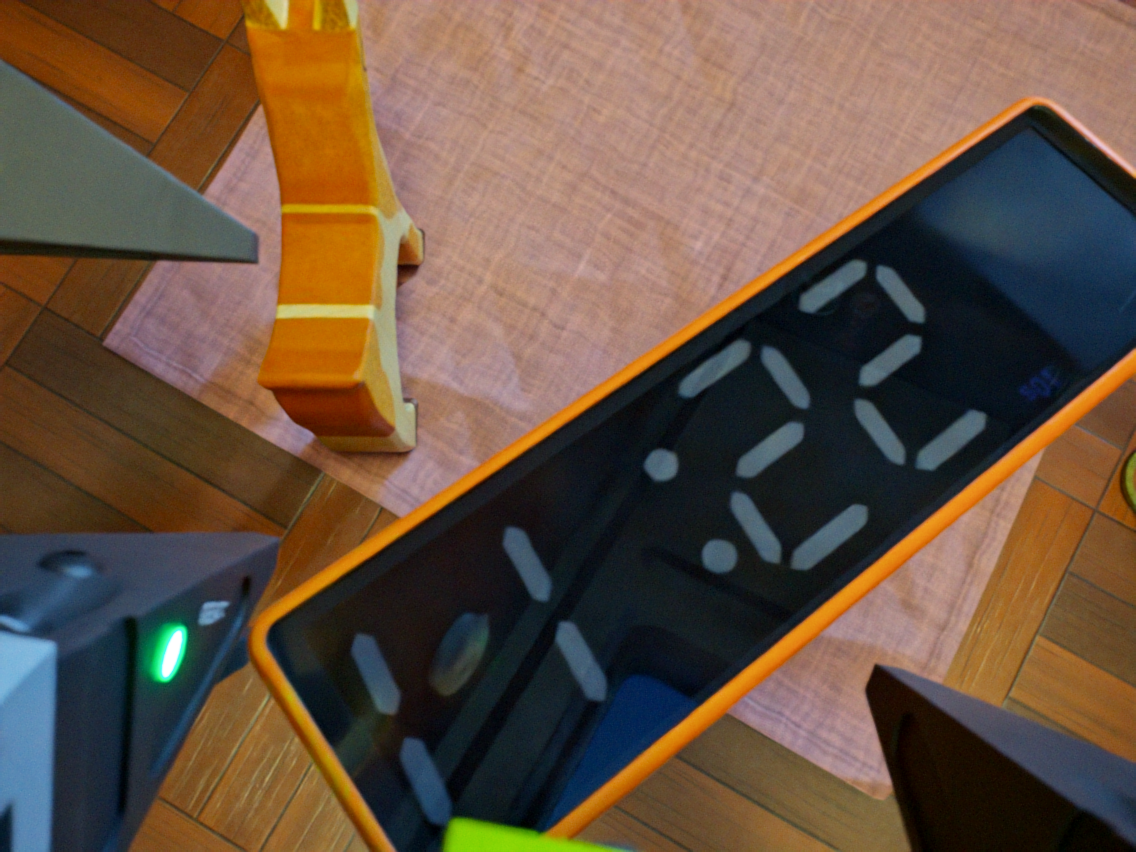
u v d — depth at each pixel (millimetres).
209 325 338
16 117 113
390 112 352
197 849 310
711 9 359
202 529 327
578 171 348
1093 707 317
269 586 324
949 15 358
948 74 354
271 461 331
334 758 111
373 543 121
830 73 354
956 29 357
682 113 352
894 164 348
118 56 357
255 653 115
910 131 350
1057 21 358
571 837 109
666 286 340
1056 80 352
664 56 356
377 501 328
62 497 329
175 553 110
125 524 327
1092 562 325
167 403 335
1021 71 354
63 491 329
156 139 351
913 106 352
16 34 359
